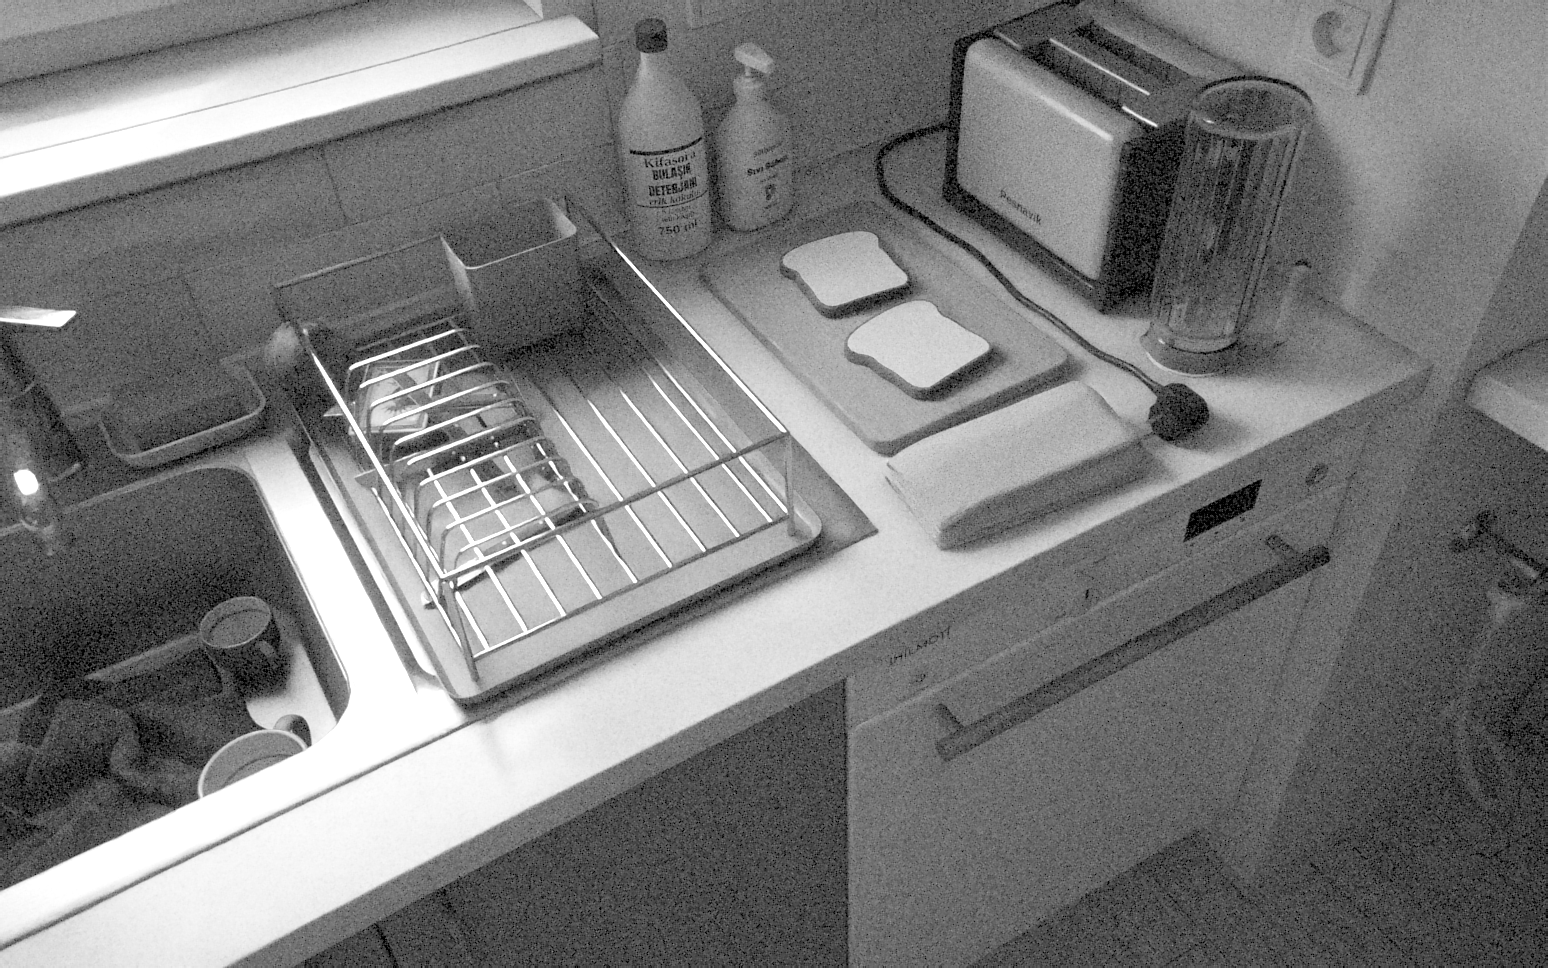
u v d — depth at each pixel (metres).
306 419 1.258
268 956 0.905
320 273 1.224
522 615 1.075
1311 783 1.735
